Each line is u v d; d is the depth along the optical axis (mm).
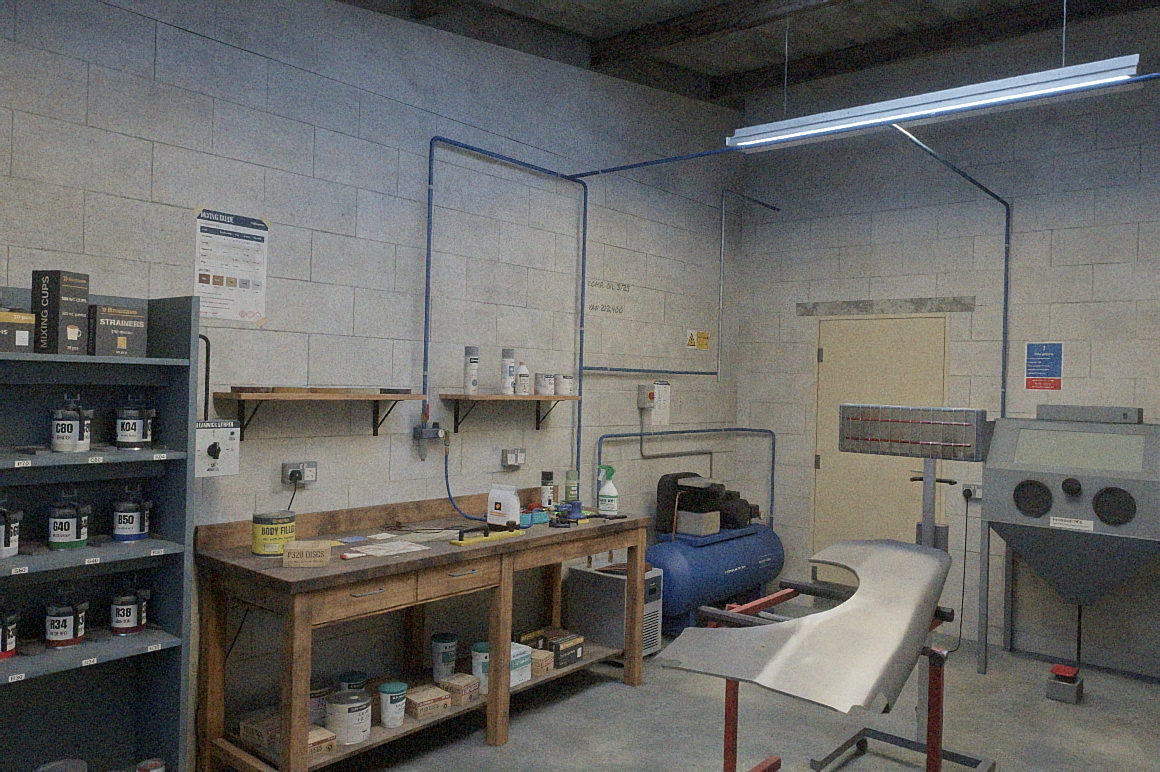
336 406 3807
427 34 4160
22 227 2854
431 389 4224
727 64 5853
